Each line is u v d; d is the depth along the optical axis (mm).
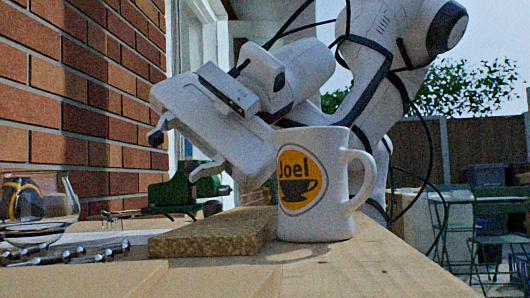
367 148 981
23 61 854
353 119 730
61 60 991
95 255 386
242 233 418
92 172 1096
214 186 1112
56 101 955
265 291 239
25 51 866
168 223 774
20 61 844
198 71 565
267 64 570
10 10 823
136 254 437
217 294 209
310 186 463
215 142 561
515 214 6687
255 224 499
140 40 1458
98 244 525
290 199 472
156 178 1542
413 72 971
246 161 550
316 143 464
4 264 401
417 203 4401
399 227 5349
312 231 455
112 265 260
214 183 1113
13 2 838
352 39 759
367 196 456
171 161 1733
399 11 785
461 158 7296
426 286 263
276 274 282
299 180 467
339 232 460
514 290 3453
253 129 584
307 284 281
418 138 7377
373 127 986
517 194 2968
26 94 856
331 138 468
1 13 798
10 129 805
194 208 1092
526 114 7215
